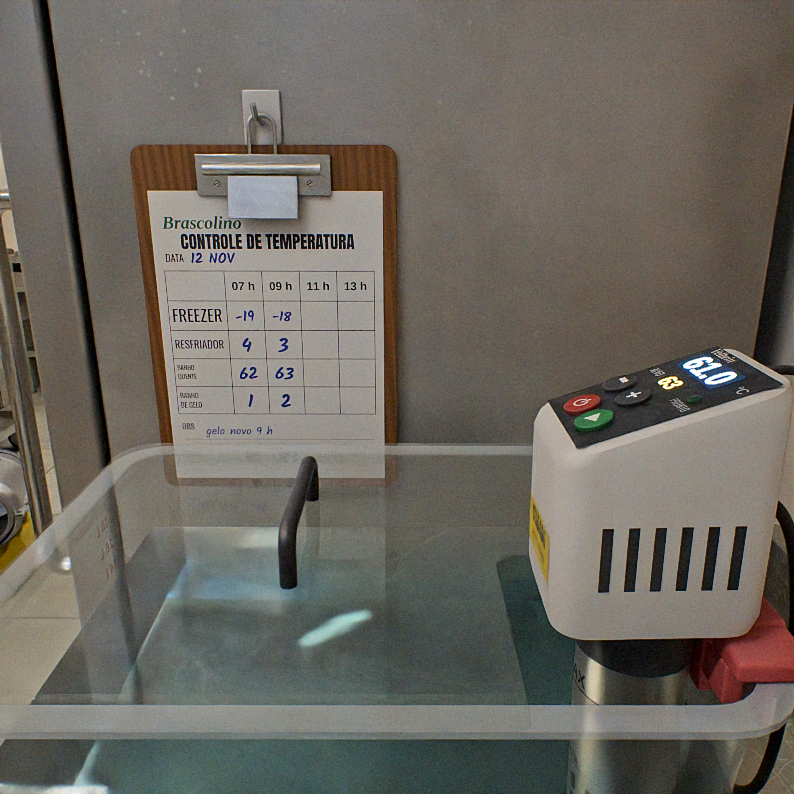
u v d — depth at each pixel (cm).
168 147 60.5
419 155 61.5
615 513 31.6
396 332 65.4
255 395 67.2
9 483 222.5
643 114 60.5
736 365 33.9
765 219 63.3
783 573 64.3
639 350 67.0
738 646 34.1
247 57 59.1
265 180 60.4
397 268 64.6
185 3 57.9
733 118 60.6
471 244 63.9
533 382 68.0
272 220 62.3
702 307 65.7
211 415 67.8
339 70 59.4
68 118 60.6
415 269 64.6
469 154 61.5
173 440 68.5
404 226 63.4
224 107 60.3
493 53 59.0
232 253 63.2
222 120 60.6
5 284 69.4
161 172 61.1
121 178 62.1
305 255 63.2
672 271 64.7
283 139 61.1
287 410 67.6
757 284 65.1
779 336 71.3
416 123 60.7
